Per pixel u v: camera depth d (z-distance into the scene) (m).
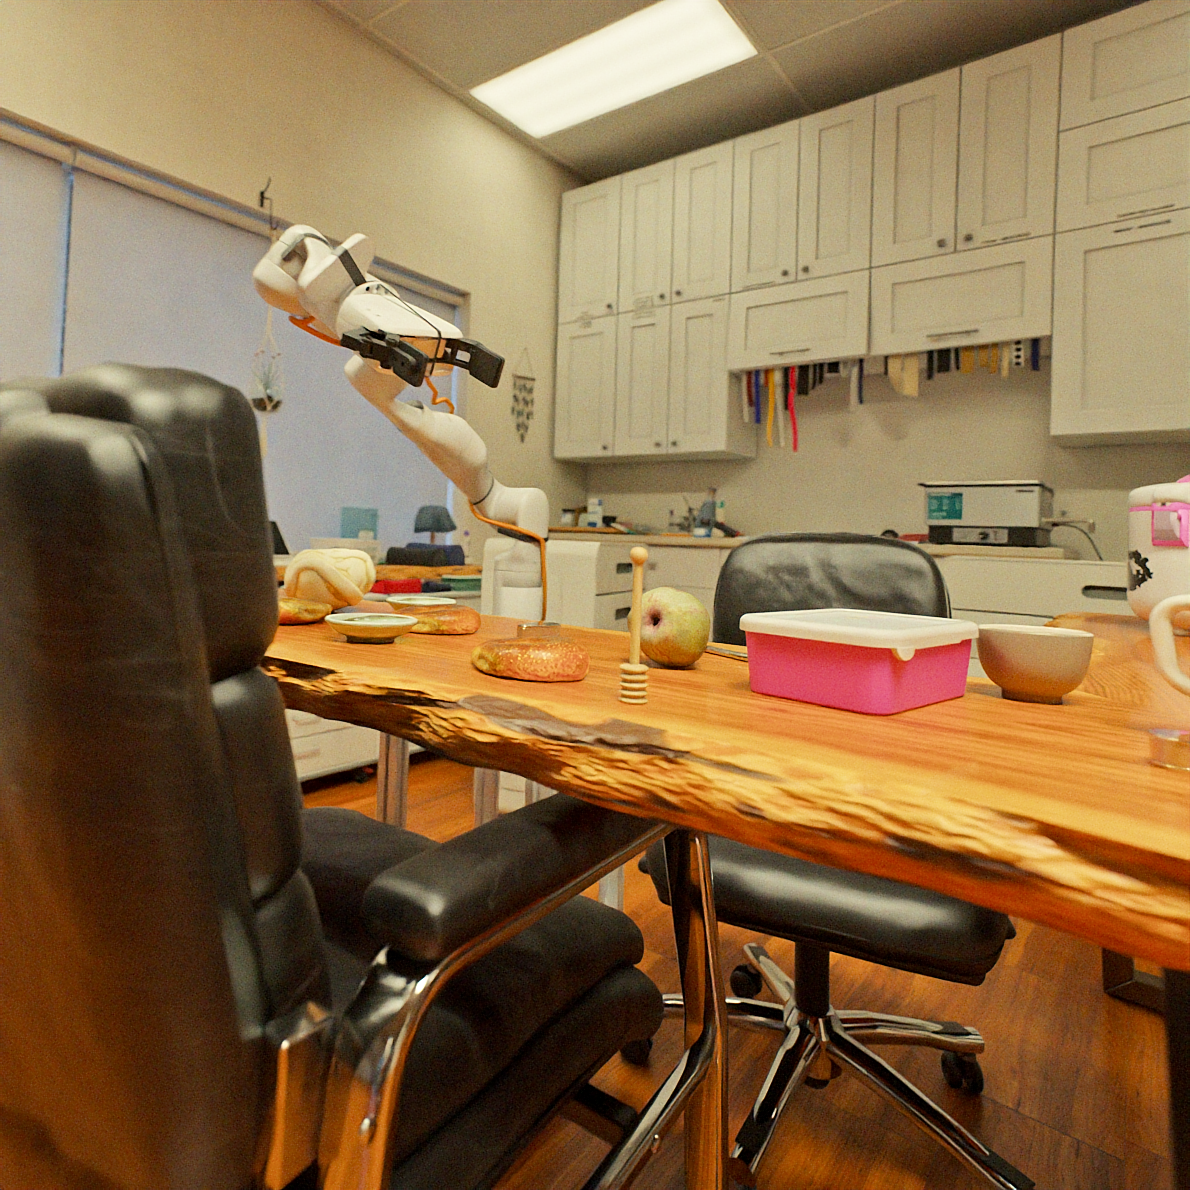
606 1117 0.673
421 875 0.436
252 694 0.429
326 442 3.324
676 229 3.947
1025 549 2.720
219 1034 0.376
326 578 1.054
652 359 4.008
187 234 2.839
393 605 1.058
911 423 3.550
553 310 4.426
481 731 0.531
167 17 2.689
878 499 3.624
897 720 0.526
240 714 0.420
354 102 3.318
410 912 0.414
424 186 3.639
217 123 2.833
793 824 0.393
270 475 3.114
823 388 3.811
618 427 4.111
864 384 3.689
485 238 3.973
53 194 2.493
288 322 3.174
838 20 3.164
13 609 0.358
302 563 1.064
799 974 1.226
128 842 0.354
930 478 3.489
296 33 3.092
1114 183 2.834
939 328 3.154
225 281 2.957
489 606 2.449
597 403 4.213
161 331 2.767
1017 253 2.998
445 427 1.311
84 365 2.568
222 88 2.847
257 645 0.430
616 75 3.566
